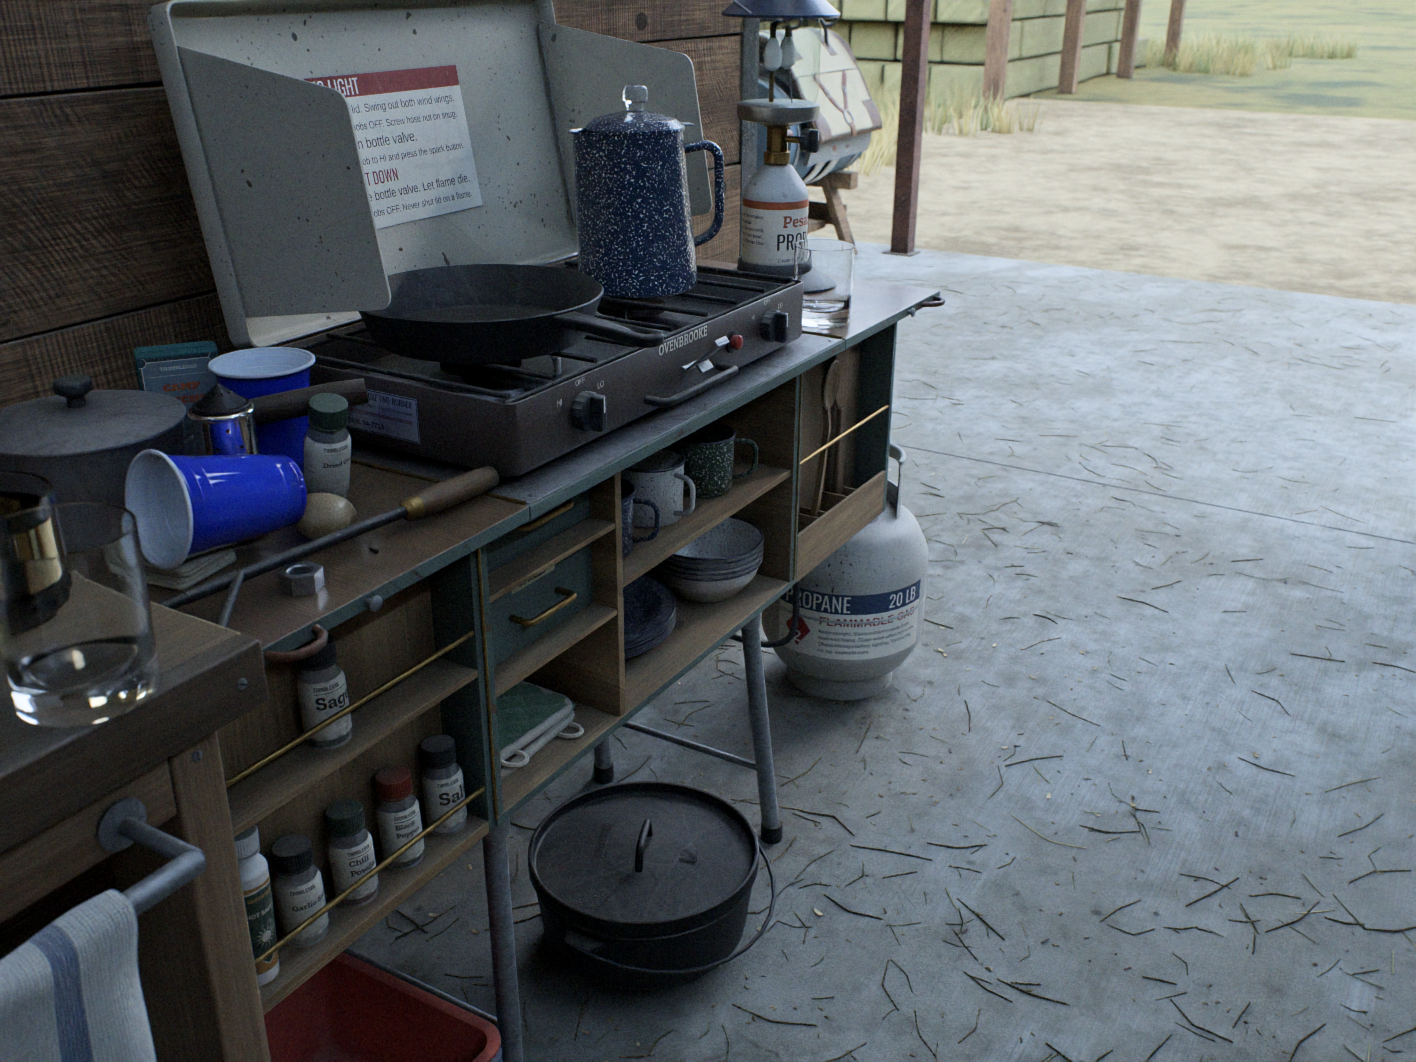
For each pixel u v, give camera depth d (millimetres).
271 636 979
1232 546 3162
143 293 1409
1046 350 4737
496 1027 1550
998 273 5894
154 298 1422
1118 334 4947
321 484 1190
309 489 1197
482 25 1671
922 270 5941
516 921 1913
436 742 1333
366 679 1251
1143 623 2792
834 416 2074
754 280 1712
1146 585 2961
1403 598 2909
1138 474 3601
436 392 1249
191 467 1025
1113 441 3846
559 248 1822
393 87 1545
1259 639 2729
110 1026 733
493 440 1233
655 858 1805
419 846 1304
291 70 1421
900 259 6155
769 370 1615
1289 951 1870
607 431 1356
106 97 1325
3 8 1220
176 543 1071
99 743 754
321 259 1268
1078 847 2081
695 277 1608
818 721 2425
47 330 1324
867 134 5847
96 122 1322
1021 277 5823
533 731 1501
